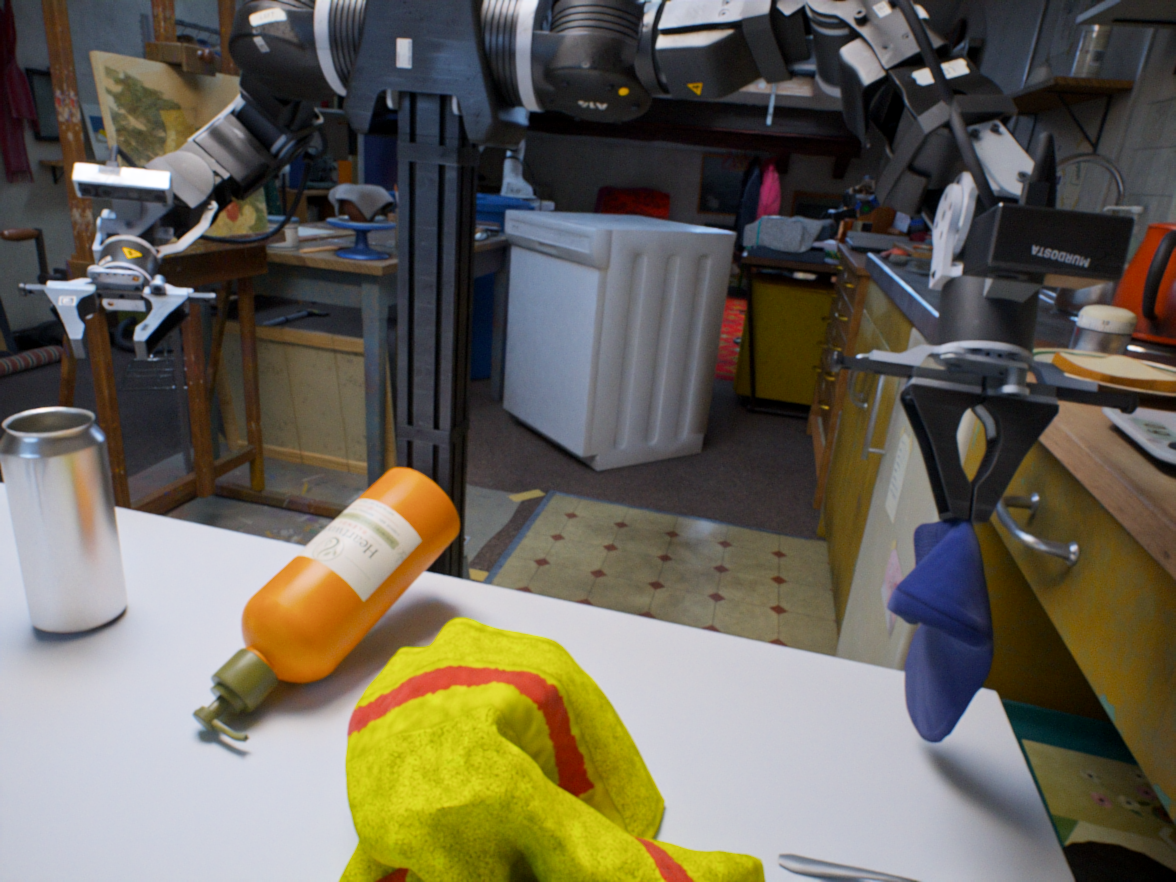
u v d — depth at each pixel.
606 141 7.298
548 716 0.417
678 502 2.662
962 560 0.442
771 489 2.845
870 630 1.394
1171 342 1.055
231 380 2.629
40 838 0.430
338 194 2.190
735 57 0.630
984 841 0.485
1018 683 1.083
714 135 6.480
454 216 0.750
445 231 0.756
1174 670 0.489
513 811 0.368
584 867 0.376
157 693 0.547
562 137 7.379
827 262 3.472
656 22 0.652
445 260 0.766
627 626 0.676
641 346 2.785
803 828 0.482
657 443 2.993
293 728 0.526
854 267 2.479
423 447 0.839
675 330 2.850
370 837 0.382
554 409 2.921
